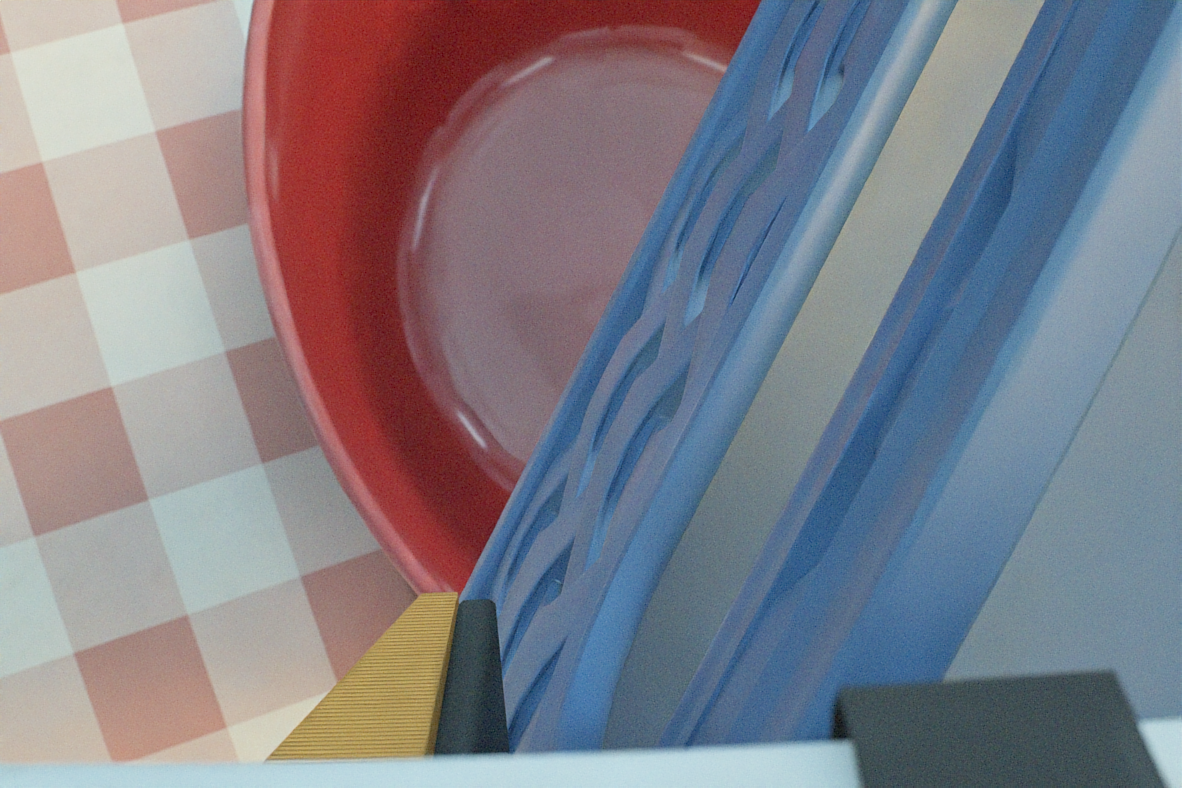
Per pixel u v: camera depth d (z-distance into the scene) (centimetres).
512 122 50.7
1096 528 18.0
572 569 13.6
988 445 6.2
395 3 45.0
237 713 46.3
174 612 46.1
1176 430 17.9
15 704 44.4
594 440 15.4
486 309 49.7
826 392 17.4
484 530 46.6
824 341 17.3
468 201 50.0
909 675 6.3
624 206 51.5
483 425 49.2
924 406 6.7
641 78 52.3
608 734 17.8
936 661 6.3
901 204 17.1
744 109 16.3
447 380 48.9
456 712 8.5
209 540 46.7
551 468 17.1
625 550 11.4
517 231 50.4
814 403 17.4
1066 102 6.6
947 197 7.8
